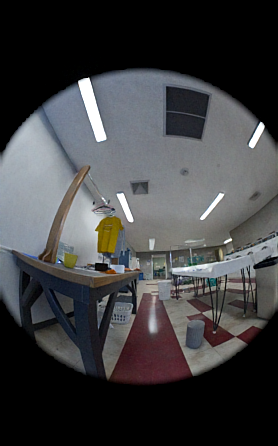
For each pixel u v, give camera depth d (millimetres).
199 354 275
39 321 345
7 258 281
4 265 234
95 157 1179
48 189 818
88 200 1809
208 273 872
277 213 1200
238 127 456
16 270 349
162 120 720
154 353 412
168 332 763
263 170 814
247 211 2310
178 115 621
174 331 763
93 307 331
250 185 1316
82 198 1600
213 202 2069
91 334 234
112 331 776
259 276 526
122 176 1585
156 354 396
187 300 1888
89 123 672
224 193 1780
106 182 1686
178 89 304
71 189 740
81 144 924
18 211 437
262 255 685
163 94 395
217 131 666
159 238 4871
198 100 370
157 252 8166
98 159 1221
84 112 511
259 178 1032
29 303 296
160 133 893
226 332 401
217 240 5834
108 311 469
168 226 3547
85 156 1125
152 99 470
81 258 1505
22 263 345
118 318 1100
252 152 663
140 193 1967
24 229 517
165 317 1210
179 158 1226
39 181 653
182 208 2484
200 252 7733
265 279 423
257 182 1151
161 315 1304
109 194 2000
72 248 1063
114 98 434
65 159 995
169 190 1905
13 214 380
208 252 7619
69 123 573
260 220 2063
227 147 825
